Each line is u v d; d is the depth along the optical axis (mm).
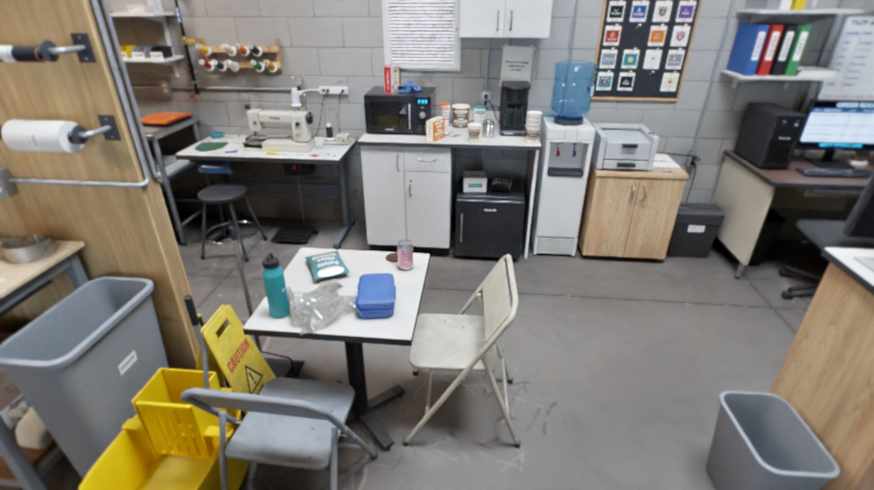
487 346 1790
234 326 2010
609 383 2421
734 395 1859
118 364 1728
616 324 2852
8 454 1654
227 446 1584
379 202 3386
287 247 3732
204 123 3878
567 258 3564
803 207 3624
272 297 1649
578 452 2058
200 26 3519
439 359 1957
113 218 1835
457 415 2240
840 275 1660
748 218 3184
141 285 1896
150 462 1838
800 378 1835
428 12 3292
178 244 3782
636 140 3156
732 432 1758
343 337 1618
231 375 1933
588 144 3168
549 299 3087
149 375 1910
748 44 2998
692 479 1942
